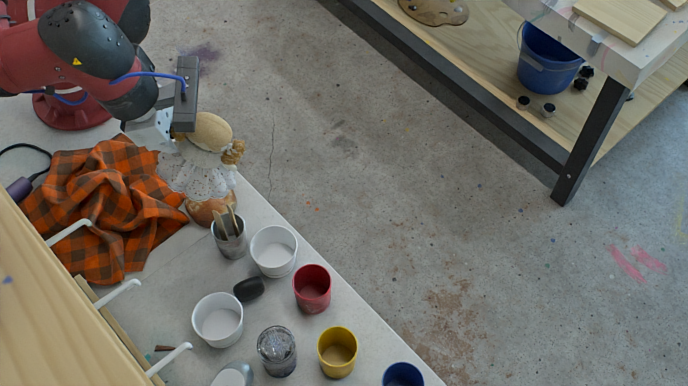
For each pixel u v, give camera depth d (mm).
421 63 2598
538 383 2136
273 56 2833
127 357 806
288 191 2495
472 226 2420
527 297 2283
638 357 2179
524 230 2413
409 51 2612
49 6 1192
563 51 2515
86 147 1497
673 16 1894
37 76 906
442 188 2502
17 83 913
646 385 2133
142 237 1372
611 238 2397
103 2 1181
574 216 2442
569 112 2430
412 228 2416
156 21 2932
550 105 2407
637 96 2467
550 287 2301
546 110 2396
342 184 2511
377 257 2357
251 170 2542
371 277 2318
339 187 2504
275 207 2460
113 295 1008
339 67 2804
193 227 1394
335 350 1258
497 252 2368
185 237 1382
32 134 1514
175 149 1107
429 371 1242
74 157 1456
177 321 1291
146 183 1420
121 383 509
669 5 1905
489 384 2134
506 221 2431
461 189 2500
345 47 2860
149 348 1265
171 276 1339
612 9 1882
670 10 1906
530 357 2178
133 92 967
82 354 520
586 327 2230
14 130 1520
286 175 2531
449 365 2164
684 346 2198
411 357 1255
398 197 2482
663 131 2635
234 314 1290
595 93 2474
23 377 511
